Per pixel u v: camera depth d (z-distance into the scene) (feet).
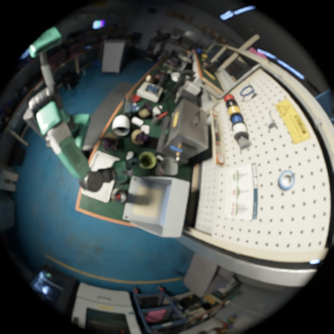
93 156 1.692
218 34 4.013
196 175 2.348
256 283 2.323
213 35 4.414
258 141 0.964
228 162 1.403
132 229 3.772
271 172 0.739
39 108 0.299
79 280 1.603
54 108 0.413
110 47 2.890
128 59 6.483
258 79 0.870
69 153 0.625
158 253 3.850
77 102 3.810
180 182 1.511
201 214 1.804
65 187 2.958
